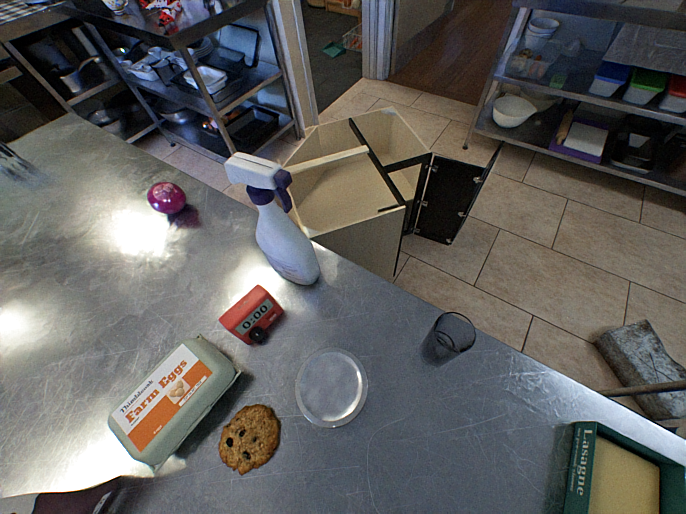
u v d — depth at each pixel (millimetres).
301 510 356
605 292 1433
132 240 604
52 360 473
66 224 637
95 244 602
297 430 403
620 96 1451
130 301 526
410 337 467
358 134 1247
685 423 1124
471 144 2102
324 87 2640
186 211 642
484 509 349
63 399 439
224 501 364
